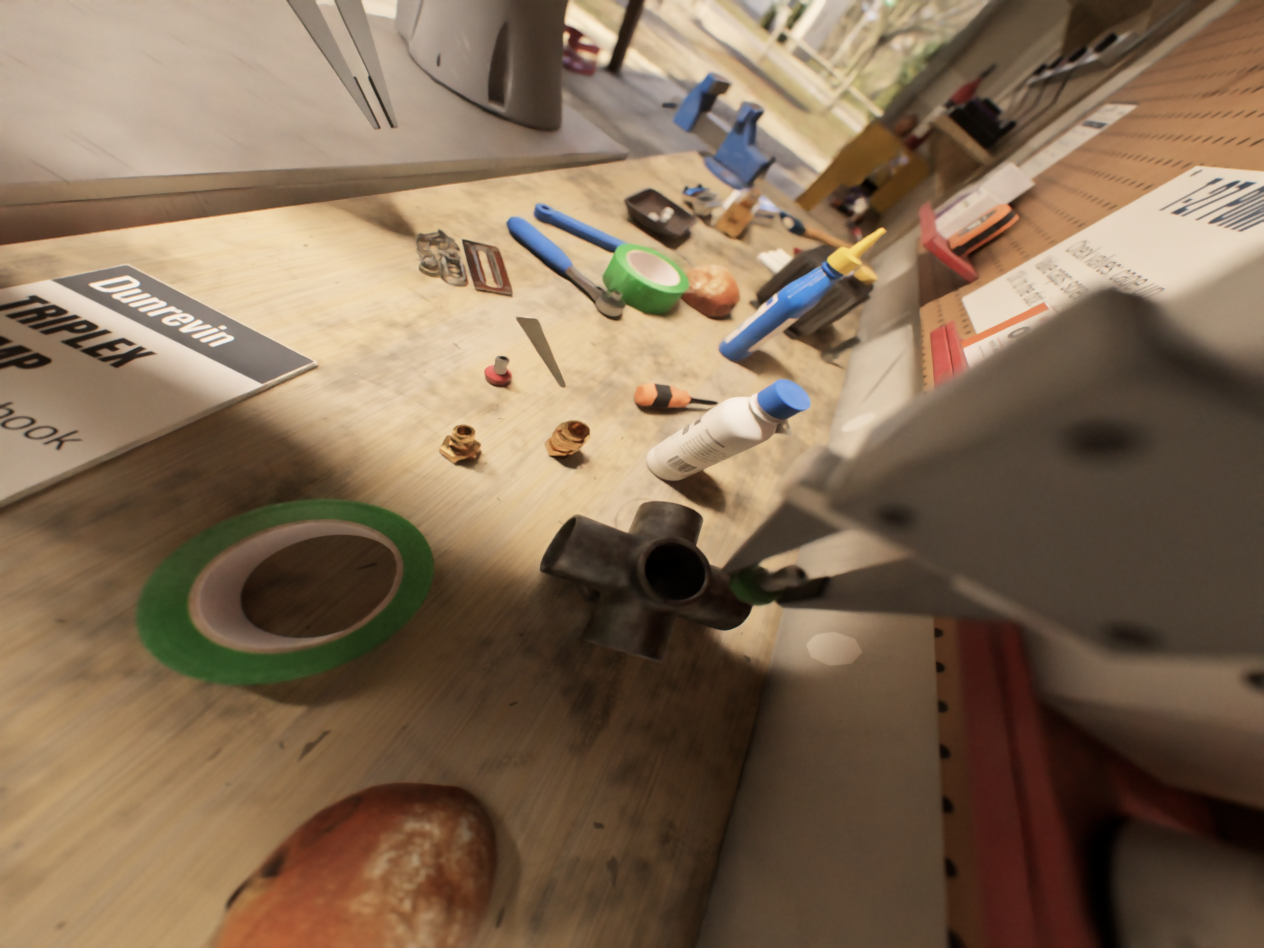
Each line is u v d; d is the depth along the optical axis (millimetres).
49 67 294
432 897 145
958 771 173
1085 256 394
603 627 207
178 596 162
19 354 206
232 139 336
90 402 209
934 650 238
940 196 1177
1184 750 100
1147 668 99
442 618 236
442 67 533
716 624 242
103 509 195
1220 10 688
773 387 247
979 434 56
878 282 1026
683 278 507
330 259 330
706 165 944
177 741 169
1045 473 54
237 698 183
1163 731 97
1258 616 53
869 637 277
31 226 263
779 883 208
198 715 175
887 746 219
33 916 137
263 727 182
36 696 159
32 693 159
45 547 180
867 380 610
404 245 376
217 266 284
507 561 269
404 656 218
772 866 216
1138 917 77
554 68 567
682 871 225
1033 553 65
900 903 170
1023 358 63
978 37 2181
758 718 294
